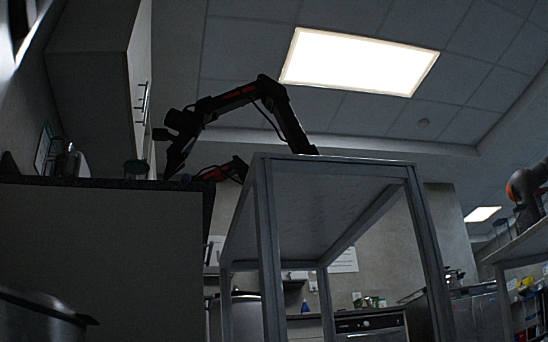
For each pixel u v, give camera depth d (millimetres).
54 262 830
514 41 2736
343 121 3593
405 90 3265
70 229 882
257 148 3587
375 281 3688
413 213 1029
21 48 304
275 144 3557
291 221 1332
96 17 1305
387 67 3014
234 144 3504
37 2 329
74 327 498
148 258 894
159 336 806
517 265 1822
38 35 1089
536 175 1977
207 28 2562
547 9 2323
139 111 1751
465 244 4122
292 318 2739
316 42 2753
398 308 2930
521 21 2526
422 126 3675
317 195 1184
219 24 2544
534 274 5589
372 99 3350
